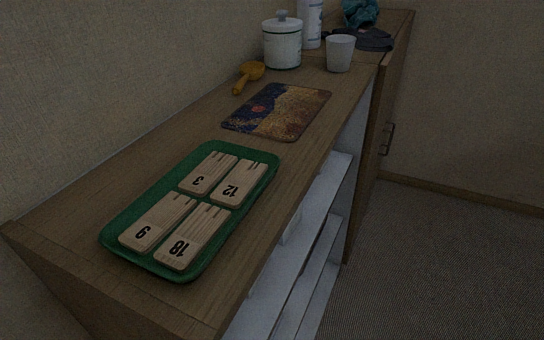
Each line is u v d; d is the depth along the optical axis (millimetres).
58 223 347
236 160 420
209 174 391
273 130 486
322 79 658
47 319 434
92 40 393
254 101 575
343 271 1273
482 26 1147
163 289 276
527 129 1274
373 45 827
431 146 1503
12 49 319
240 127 498
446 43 1229
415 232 1421
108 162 440
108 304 294
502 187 1461
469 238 1381
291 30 654
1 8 302
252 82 659
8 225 347
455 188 1567
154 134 499
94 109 420
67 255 310
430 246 1355
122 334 358
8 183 347
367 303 1158
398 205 1565
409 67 1343
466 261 1286
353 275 1256
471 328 1070
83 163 426
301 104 557
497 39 1149
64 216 356
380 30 912
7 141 336
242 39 712
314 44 823
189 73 577
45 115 365
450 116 1383
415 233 1416
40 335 430
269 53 695
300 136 476
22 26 322
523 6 1064
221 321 251
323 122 508
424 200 1586
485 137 1367
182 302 265
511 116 1274
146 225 325
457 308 1129
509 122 1290
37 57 342
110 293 274
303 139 469
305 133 482
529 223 1437
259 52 800
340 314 1129
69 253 312
